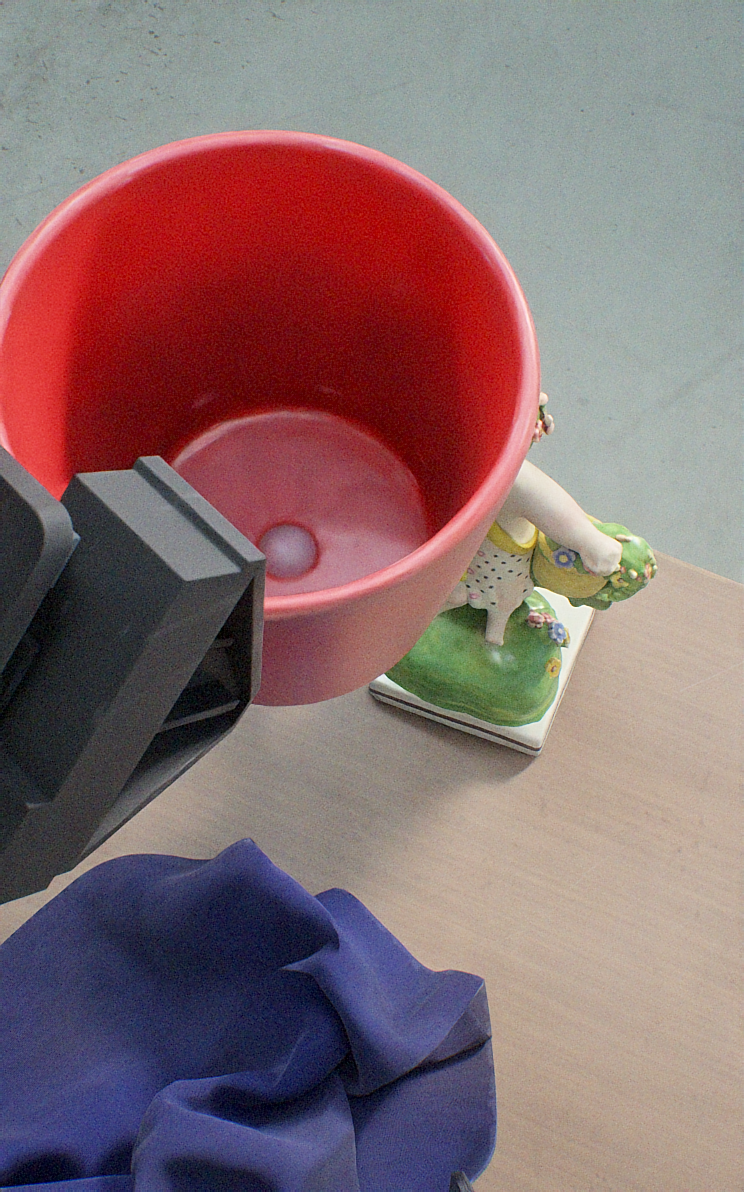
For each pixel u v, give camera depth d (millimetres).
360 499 468
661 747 626
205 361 458
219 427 476
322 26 1583
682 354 1426
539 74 1555
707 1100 573
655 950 595
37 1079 578
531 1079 577
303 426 476
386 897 605
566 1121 571
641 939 597
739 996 588
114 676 289
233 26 1585
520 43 1571
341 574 461
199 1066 579
